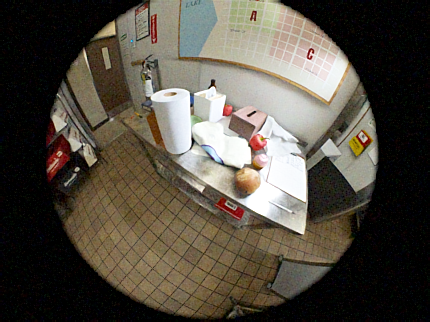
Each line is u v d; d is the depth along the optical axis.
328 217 0.750
